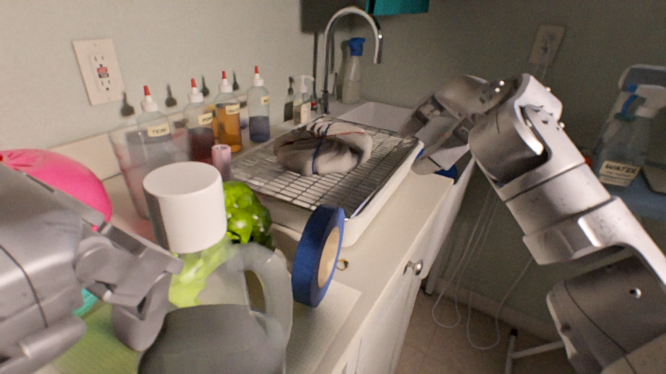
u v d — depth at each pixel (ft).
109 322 1.338
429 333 4.867
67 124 2.034
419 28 4.091
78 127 2.090
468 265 5.092
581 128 3.674
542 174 0.761
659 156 3.436
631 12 3.117
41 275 0.339
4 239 0.329
